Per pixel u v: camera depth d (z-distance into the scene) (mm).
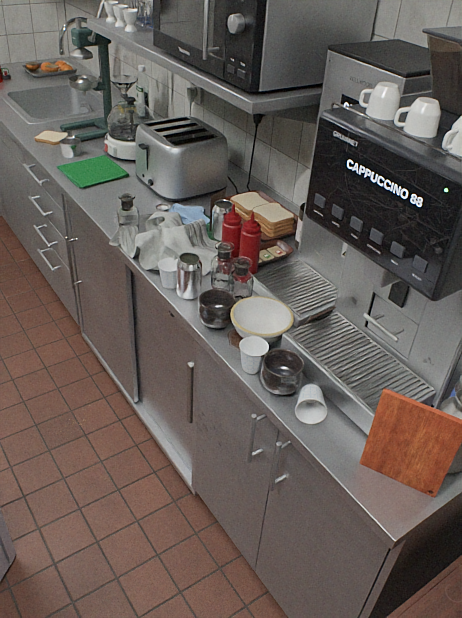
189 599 1756
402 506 1040
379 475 1093
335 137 996
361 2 1385
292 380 1203
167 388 1939
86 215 1837
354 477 1086
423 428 986
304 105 1427
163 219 1770
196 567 1842
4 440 2188
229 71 1370
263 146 2029
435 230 879
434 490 1049
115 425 2291
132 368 2113
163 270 1485
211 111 2239
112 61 2842
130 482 2082
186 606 1738
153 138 1876
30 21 3075
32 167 2373
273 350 1255
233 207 1498
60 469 2103
